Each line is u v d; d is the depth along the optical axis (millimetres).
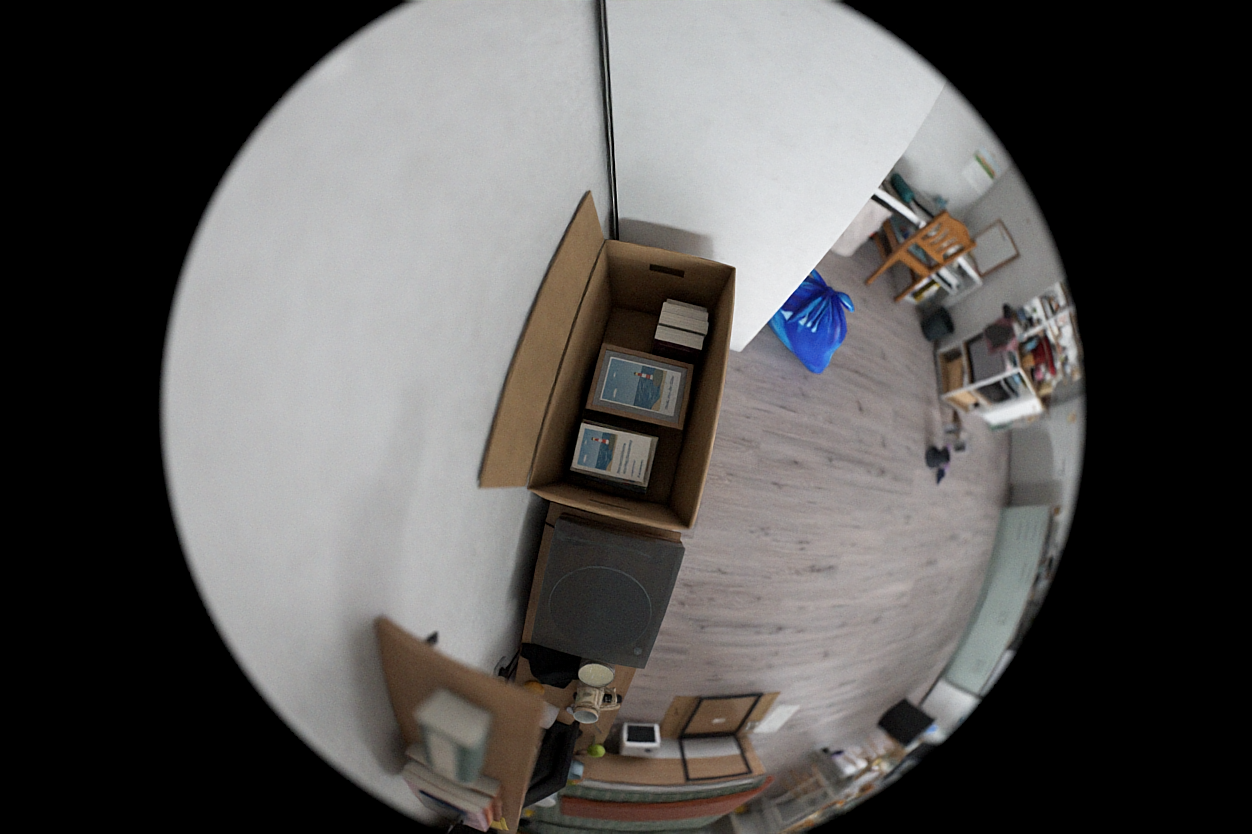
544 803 298
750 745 831
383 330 193
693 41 193
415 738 136
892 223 1115
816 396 1372
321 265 107
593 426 788
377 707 126
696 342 816
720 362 667
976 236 669
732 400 1378
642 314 1063
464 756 97
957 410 1320
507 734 157
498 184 270
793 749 835
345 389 164
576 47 207
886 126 186
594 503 635
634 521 675
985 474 1186
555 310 558
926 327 1376
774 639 1127
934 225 719
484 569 500
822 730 860
